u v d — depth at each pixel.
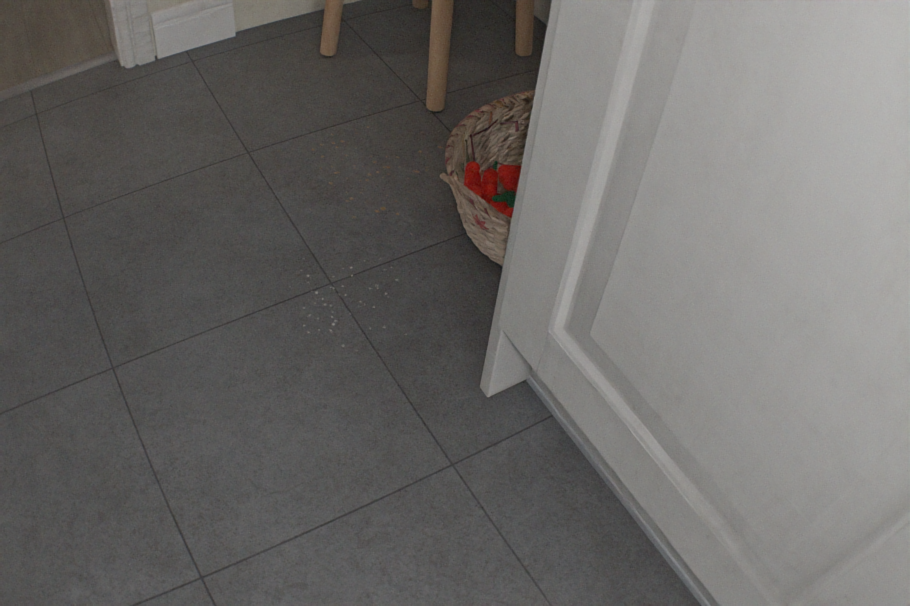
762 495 0.546
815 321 0.447
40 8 1.477
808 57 0.380
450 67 1.389
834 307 0.429
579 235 0.639
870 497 0.452
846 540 0.486
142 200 1.114
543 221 0.675
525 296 0.752
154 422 0.882
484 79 1.373
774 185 0.438
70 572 0.747
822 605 0.517
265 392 0.925
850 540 0.483
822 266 0.427
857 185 0.384
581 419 0.745
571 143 0.597
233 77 1.326
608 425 0.705
